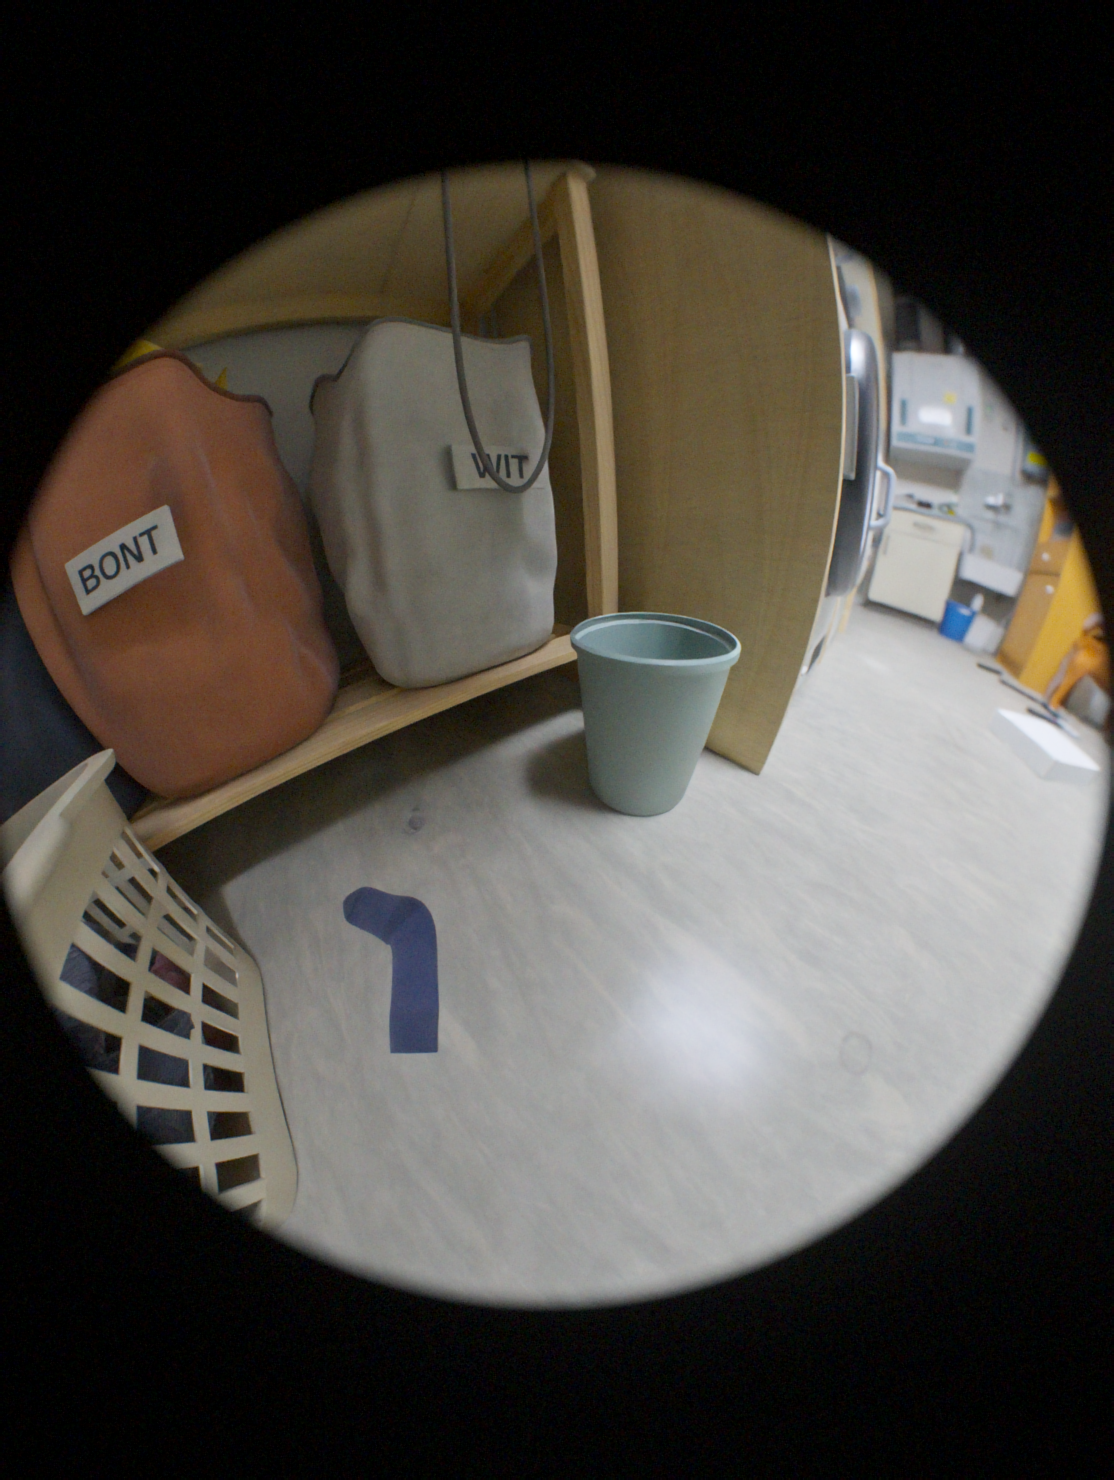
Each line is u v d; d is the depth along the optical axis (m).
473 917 0.251
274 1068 0.113
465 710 0.583
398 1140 0.094
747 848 0.276
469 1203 0.063
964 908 0.130
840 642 0.825
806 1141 0.062
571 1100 0.125
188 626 0.146
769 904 0.221
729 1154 0.074
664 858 0.285
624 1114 0.113
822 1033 0.119
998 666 0.664
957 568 0.868
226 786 0.219
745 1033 0.141
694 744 0.267
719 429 0.208
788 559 0.228
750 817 0.308
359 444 0.184
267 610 0.206
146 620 0.116
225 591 0.155
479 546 0.284
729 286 0.093
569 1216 0.057
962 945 0.107
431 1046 0.149
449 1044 0.159
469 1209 0.060
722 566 0.292
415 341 0.137
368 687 0.382
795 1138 0.067
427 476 0.207
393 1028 0.157
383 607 0.277
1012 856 0.129
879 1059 0.083
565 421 0.345
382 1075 0.132
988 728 0.331
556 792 0.380
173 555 0.105
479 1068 0.145
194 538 0.118
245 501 0.153
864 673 0.605
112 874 0.098
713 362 0.163
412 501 0.214
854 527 0.224
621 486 0.342
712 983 0.179
